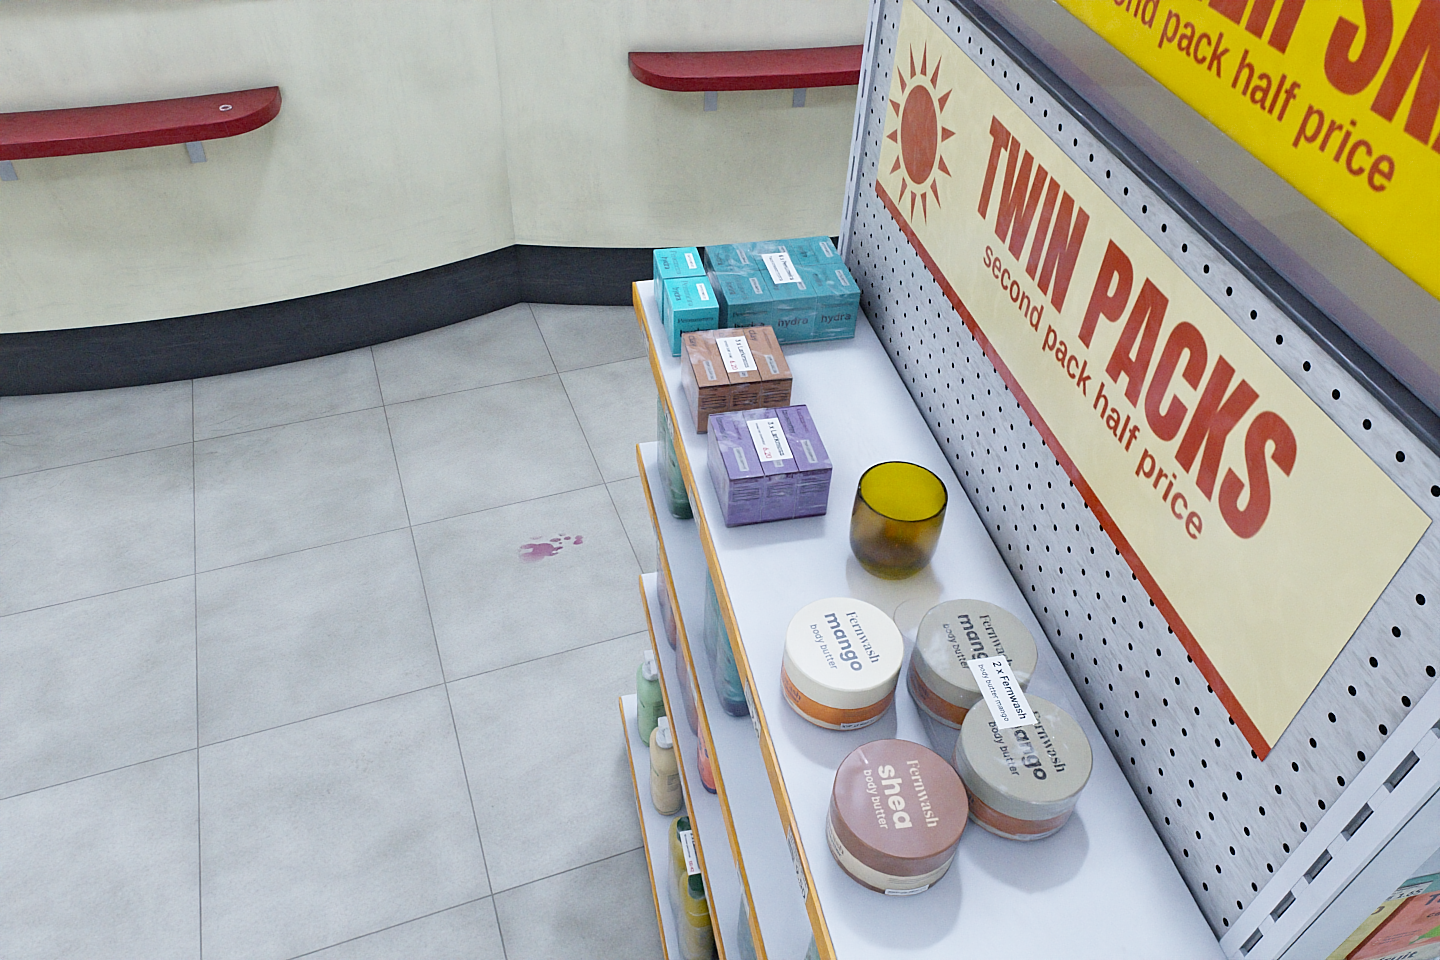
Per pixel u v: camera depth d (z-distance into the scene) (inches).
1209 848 28.00
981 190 36.25
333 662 81.78
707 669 46.42
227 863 69.64
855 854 27.78
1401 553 20.62
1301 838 24.45
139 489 95.17
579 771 75.41
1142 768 30.74
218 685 79.92
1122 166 28.14
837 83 97.70
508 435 102.07
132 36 84.62
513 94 101.78
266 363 108.50
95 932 66.09
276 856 70.09
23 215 91.52
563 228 111.44
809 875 28.82
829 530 38.55
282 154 94.93
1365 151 20.90
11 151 82.30
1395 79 20.02
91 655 81.62
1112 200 28.78
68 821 71.50
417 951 65.80
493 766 75.51
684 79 95.19
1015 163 33.71
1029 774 28.79
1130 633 30.50
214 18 85.88
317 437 101.06
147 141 84.67
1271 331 23.42
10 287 95.68
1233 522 25.41
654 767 63.18
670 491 52.31
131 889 68.17
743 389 41.13
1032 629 35.40
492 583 88.17
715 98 102.62
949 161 38.46
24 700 78.45
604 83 100.88
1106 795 30.89
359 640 83.42
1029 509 35.69
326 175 97.83
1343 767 22.88
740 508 37.91
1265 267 23.66
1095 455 31.13
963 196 37.67
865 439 42.37
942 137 38.79
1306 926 24.60
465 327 115.05
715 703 45.12
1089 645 32.86
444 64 96.99
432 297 112.00
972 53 35.75
